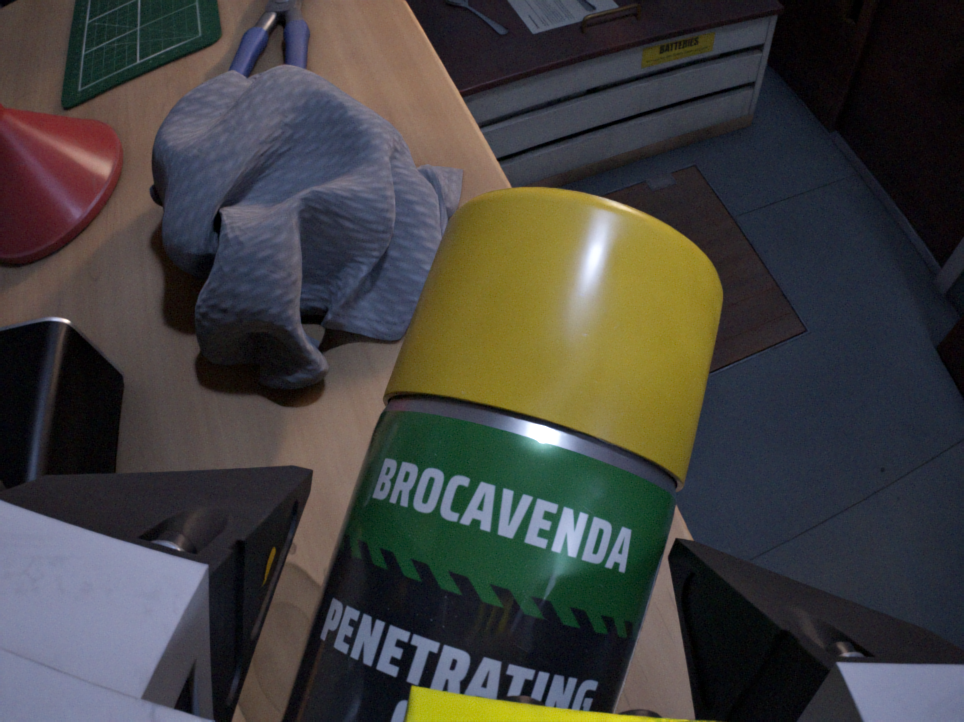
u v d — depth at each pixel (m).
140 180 0.404
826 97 1.444
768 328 1.291
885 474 1.142
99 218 0.394
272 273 0.283
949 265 1.228
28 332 0.280
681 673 0.258
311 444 0.316
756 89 1.414
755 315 1.305
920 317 1.270
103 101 0.448
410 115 0.402
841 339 1.267
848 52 1.299
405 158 0.333
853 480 1.146
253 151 0.302
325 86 0.318
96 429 0.299
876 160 1.397
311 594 0.286
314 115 0.317
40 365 0.272
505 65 1.170
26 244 0.376
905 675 0.074
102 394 0.309
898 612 1.032
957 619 1.008
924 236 1.333
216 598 0.077
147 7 0.494
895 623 0.098
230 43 0.457
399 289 0.330
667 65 1.272
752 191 1.437
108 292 0.368
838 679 0.074
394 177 0.327
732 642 0.104
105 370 0.315
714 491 1.167
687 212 1.424
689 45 1.242
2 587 0.059
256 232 0.282
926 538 1.081
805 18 1.383
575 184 1.481
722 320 1.307
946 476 1.124
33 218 0.371
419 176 0.333
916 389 1.205
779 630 0.091
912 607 1.032
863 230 1.371
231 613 0.089
